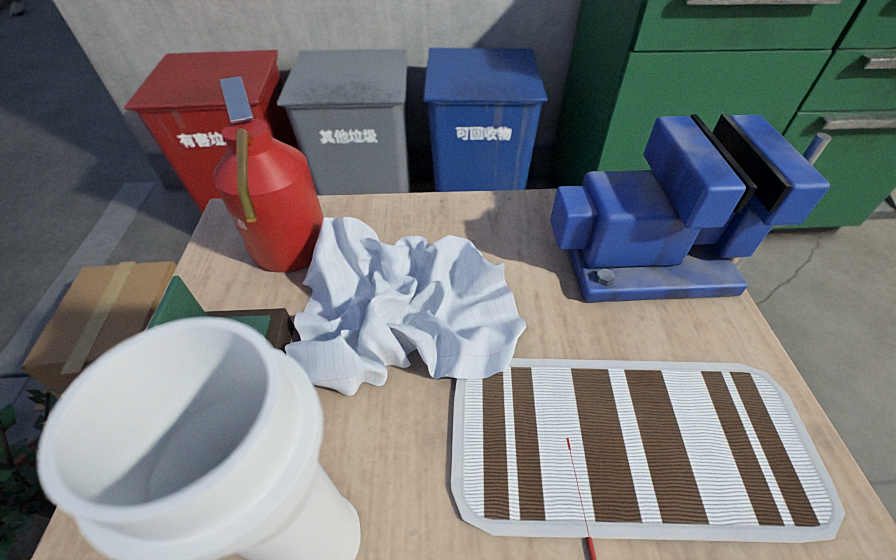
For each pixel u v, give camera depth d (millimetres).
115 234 1715
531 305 369
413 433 296
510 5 1468
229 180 325
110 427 132
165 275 1284
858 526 262
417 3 1446
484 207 453
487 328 335
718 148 324
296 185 339
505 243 418
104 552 114
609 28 1241
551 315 363
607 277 361
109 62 1523
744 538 254
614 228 337
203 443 169
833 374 1346
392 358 322
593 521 259
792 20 1086
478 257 353
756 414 304
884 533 260
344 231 359
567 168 1691
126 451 138
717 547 254
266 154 326
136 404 140
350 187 1465
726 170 305
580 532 255
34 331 1414
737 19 1076
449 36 1528
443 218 441
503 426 296
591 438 292
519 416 301
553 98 1722
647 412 304
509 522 258
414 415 304
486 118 1300
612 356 338
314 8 1438
